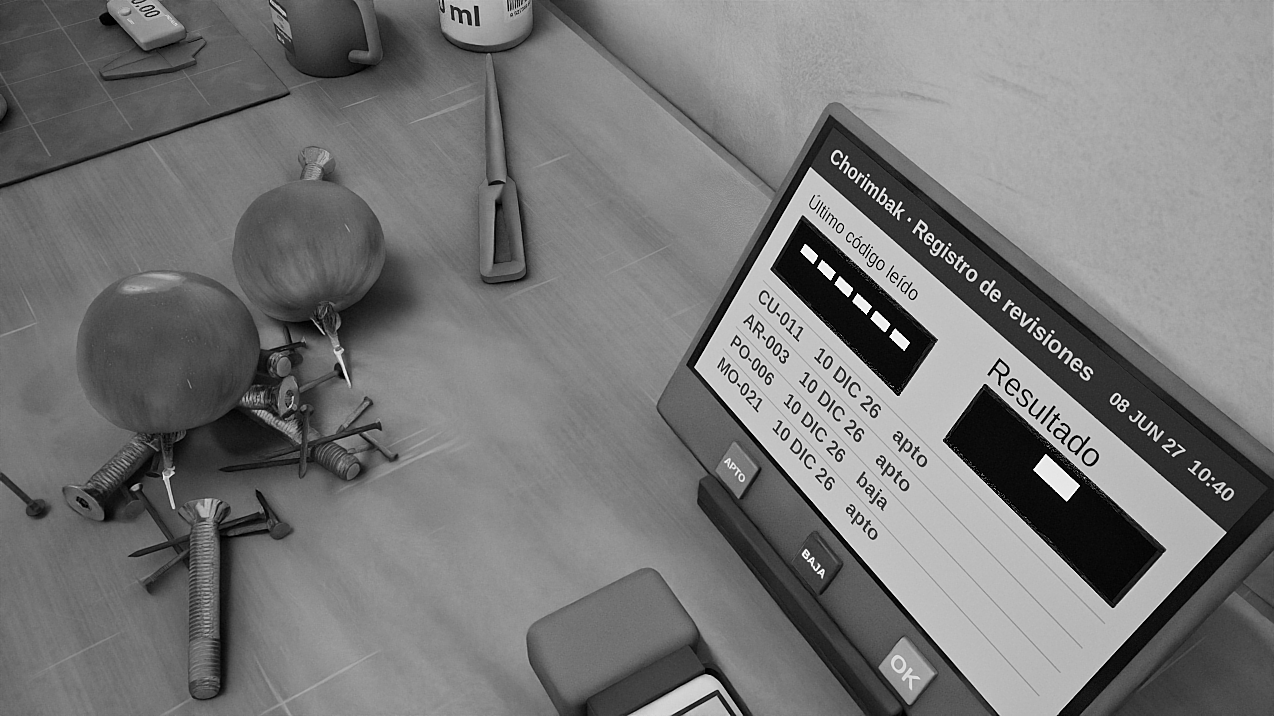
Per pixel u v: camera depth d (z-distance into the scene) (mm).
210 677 496
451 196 729
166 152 749
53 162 733
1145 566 418
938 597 480
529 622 531
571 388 626
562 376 632
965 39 591
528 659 519
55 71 798
